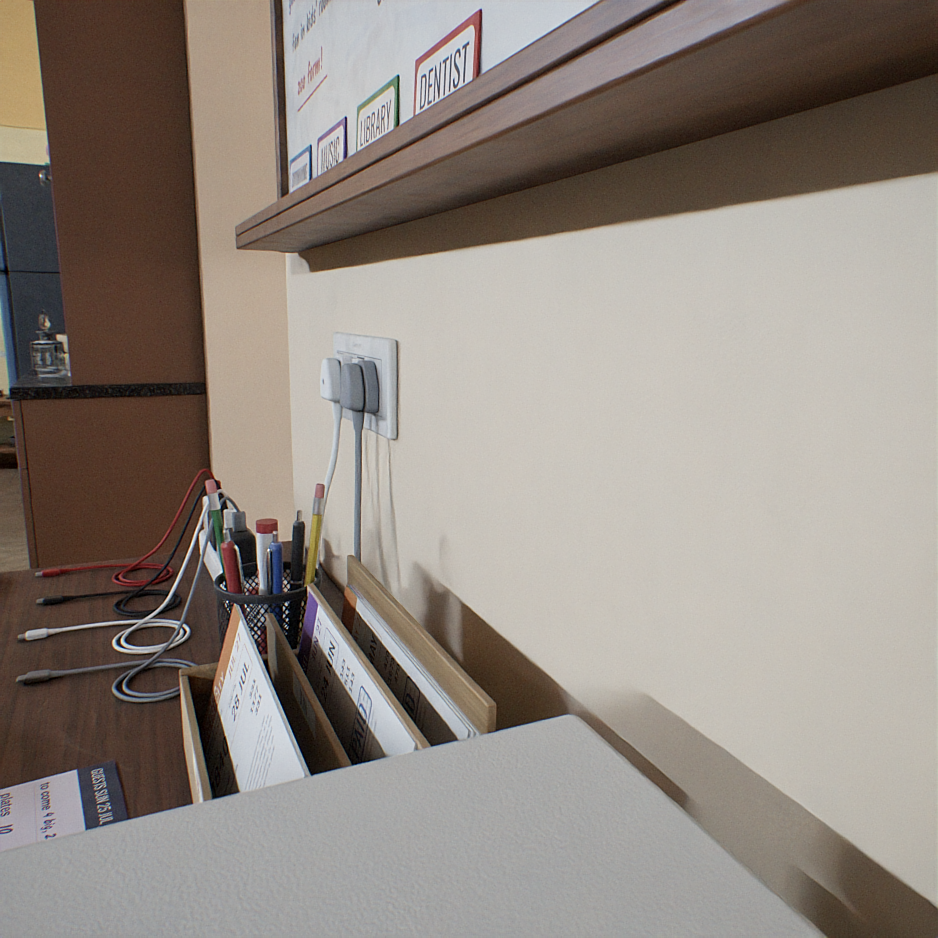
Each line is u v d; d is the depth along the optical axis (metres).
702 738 0.318
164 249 1.881
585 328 0.375
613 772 0.244
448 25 0.465
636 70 0.211
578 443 0.388
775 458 0.272
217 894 0.191
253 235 0.773
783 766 0.279
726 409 0.292
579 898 0.192
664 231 0.317
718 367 0.294
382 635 0.472
